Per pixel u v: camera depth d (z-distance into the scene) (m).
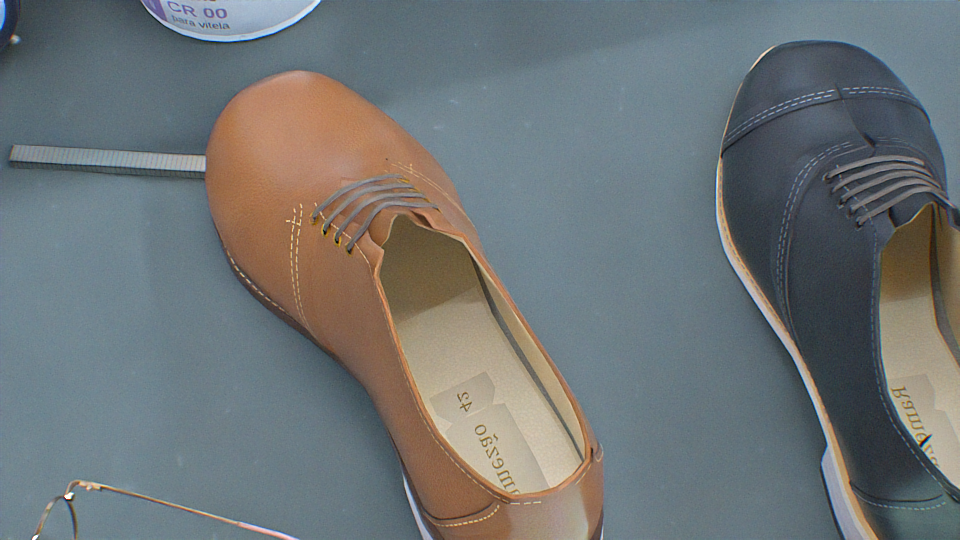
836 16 0.812
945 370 0.669
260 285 0.715
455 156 0.775
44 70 0.812
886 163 0.664
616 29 0.813
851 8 0.815
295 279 0.682
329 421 0.702
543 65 0.802
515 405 0.663
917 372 0.670
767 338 0.716
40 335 0.730
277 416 0.704
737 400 0.701
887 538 0.620
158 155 0.774
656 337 0.718
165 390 0.713
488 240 0.749
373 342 0.635
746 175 0.717
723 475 0.682
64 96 0.802
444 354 0.685
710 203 0.755
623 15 0.818
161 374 0.717
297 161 0.701
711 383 0.705
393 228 0.740
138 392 0.713
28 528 0.680
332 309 0.665
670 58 0.802
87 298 0.740
